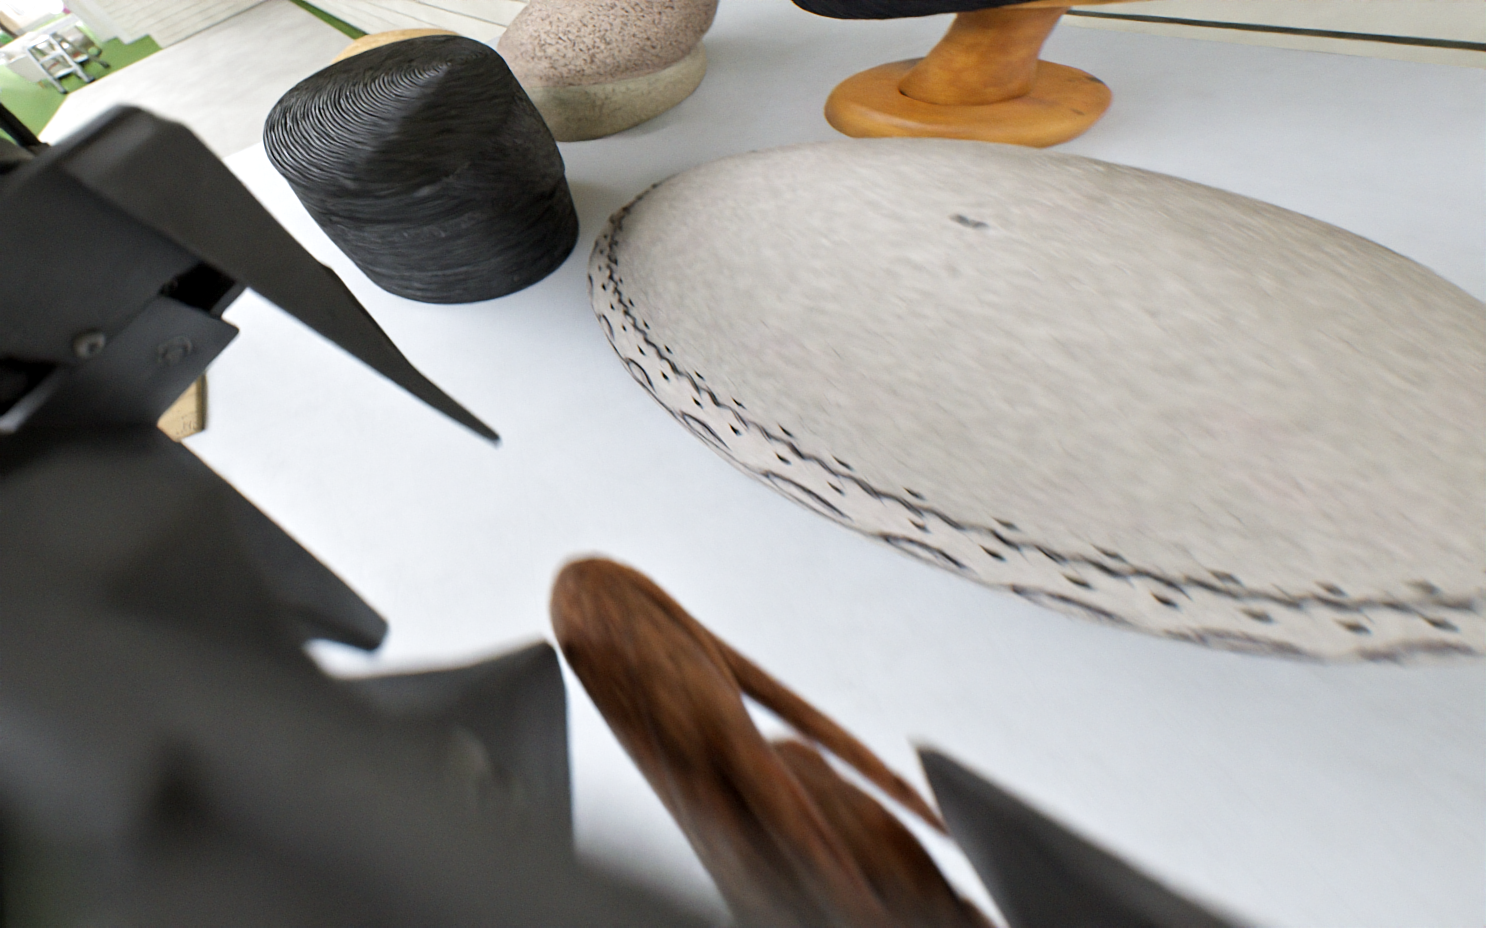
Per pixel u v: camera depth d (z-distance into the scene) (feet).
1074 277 0.366
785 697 0.243
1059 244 0.381
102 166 0.232
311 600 0.273
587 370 0.885
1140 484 0.334
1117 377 0.343
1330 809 0.389
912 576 0.560
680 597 0.618
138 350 0.365
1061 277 0.369
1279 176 0.718
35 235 0.254
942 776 0.186
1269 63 0.847
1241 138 0.775
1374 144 0.705
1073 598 0.383
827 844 0.164
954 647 0.513
